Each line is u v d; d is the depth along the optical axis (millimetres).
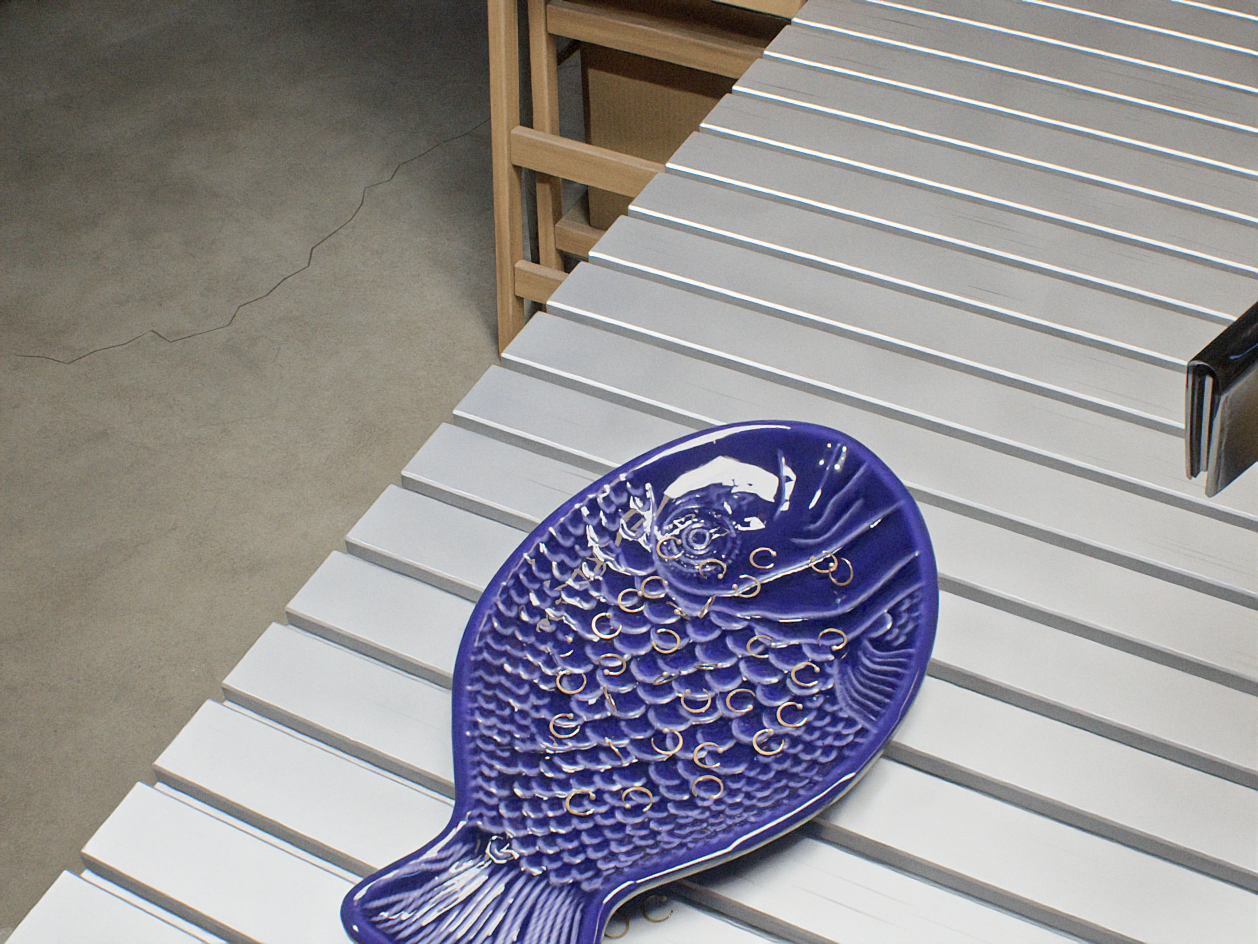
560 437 866
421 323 2170
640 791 692
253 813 702
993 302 938
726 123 1078
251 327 2174
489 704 708
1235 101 1089
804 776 680
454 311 2186
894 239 983
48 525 1920
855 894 667
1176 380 887
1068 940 648
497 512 834
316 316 2187
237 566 1866
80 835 1608
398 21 2753
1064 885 666
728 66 1767
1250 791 695
